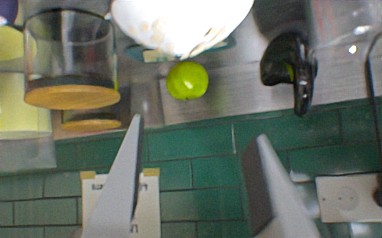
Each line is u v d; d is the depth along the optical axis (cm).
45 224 85.6
